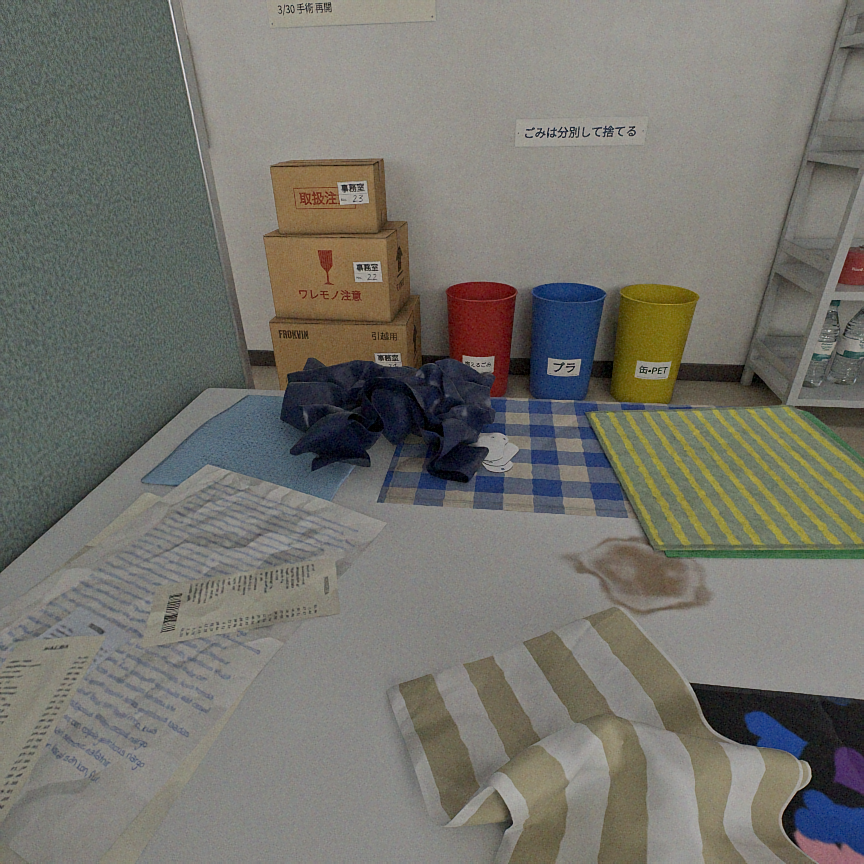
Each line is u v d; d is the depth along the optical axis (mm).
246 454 587
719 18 1783
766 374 2139
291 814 286
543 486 531
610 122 1961
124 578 435
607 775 253
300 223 1927
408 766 306
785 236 2035
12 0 446
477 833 277
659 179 2031
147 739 321
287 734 323
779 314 2210
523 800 229
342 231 1932
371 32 1923
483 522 487
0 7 436
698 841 218
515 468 559
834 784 292
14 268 460
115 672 360
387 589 421
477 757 301
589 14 1821
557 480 539
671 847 221
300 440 532
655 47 1842
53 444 509
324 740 319
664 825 225
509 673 352
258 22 1951
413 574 434
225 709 336
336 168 1833
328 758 310
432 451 570
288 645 378
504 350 2175
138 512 506
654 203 2072
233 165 2199
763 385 2331
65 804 291
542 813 266
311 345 2091
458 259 2266
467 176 2109
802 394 1984
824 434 589
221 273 795
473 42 1899
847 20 1717
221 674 357
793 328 2229
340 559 449
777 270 2081
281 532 478
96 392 560
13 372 464
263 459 578
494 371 2195
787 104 1871
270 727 327
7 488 463
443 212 2184
